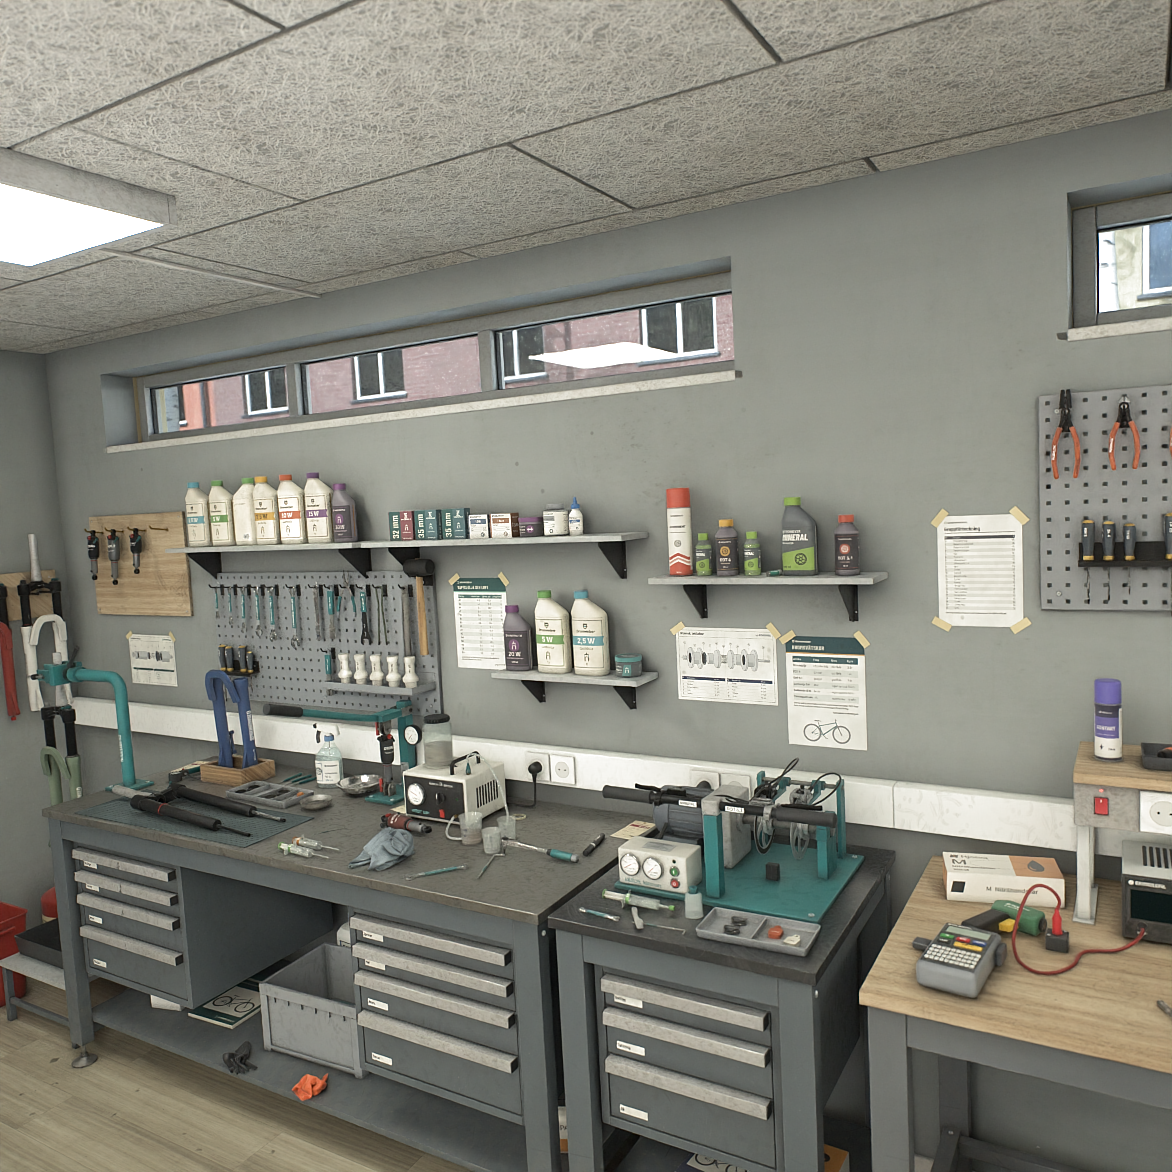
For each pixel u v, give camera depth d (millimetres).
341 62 1605
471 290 2968
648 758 2769
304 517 3316
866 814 2437
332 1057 2877
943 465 2311
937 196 2259
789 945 1945
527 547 2956
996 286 2214
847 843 2527
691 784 2685
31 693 4002
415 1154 2717
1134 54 1736
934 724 2382
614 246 2702
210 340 3599
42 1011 3455
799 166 2244
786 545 2421
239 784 3330
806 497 2491
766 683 2598
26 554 4077
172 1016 3237
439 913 2347
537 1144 2258
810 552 2391
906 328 2324
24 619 3979
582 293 2899
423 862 2532
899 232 2310
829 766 2531
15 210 2064
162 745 3995
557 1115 2267
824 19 1545
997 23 1590
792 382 2480
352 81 1678
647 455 2714
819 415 2453
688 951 1984
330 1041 2874
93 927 3182
